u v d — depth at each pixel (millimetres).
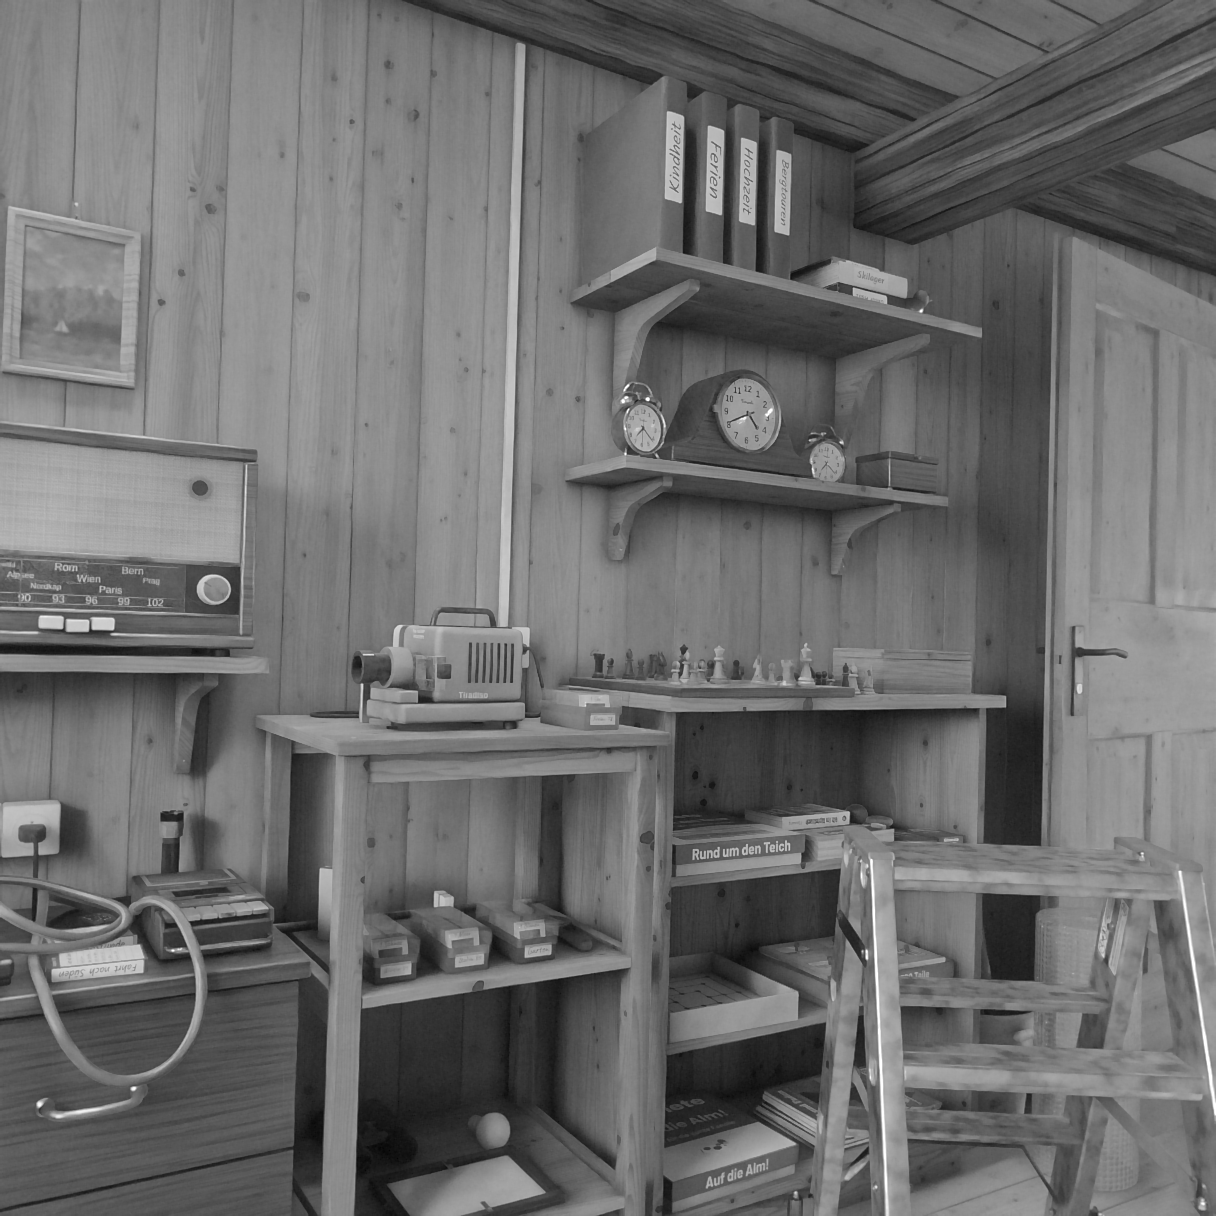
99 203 1683
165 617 1515
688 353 2250
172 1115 1335
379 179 1912
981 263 2704
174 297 1739
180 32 1745
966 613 2673
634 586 2181
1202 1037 1337
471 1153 1787
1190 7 1814
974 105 2201
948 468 2642
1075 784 2578
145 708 1716
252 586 1564
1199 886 1402
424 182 1955
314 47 1855
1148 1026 2811
